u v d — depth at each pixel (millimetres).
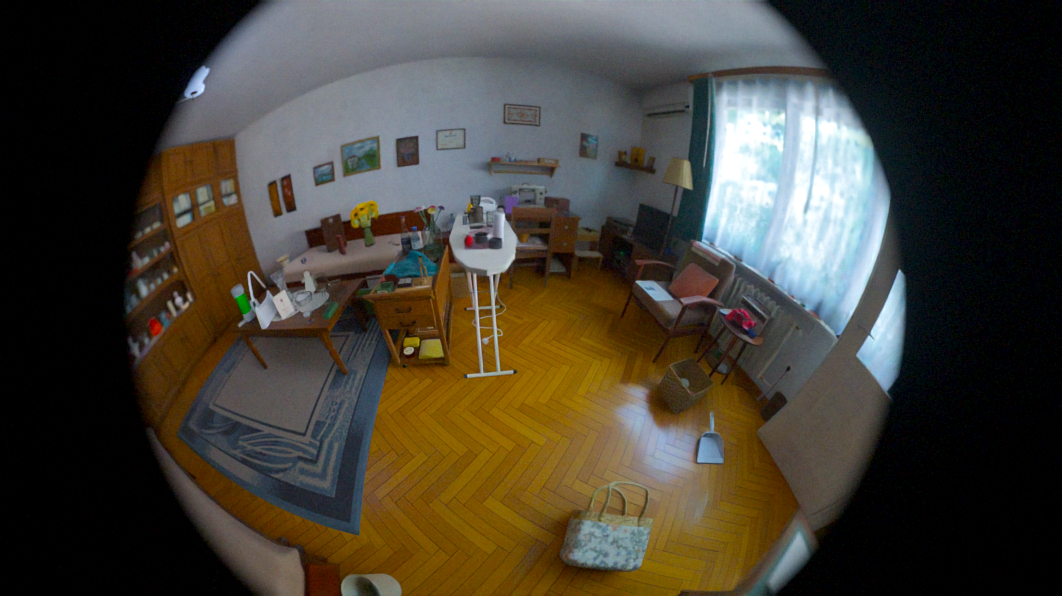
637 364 1493
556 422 1138
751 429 838
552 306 2114
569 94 1849
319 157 1673
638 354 1580
